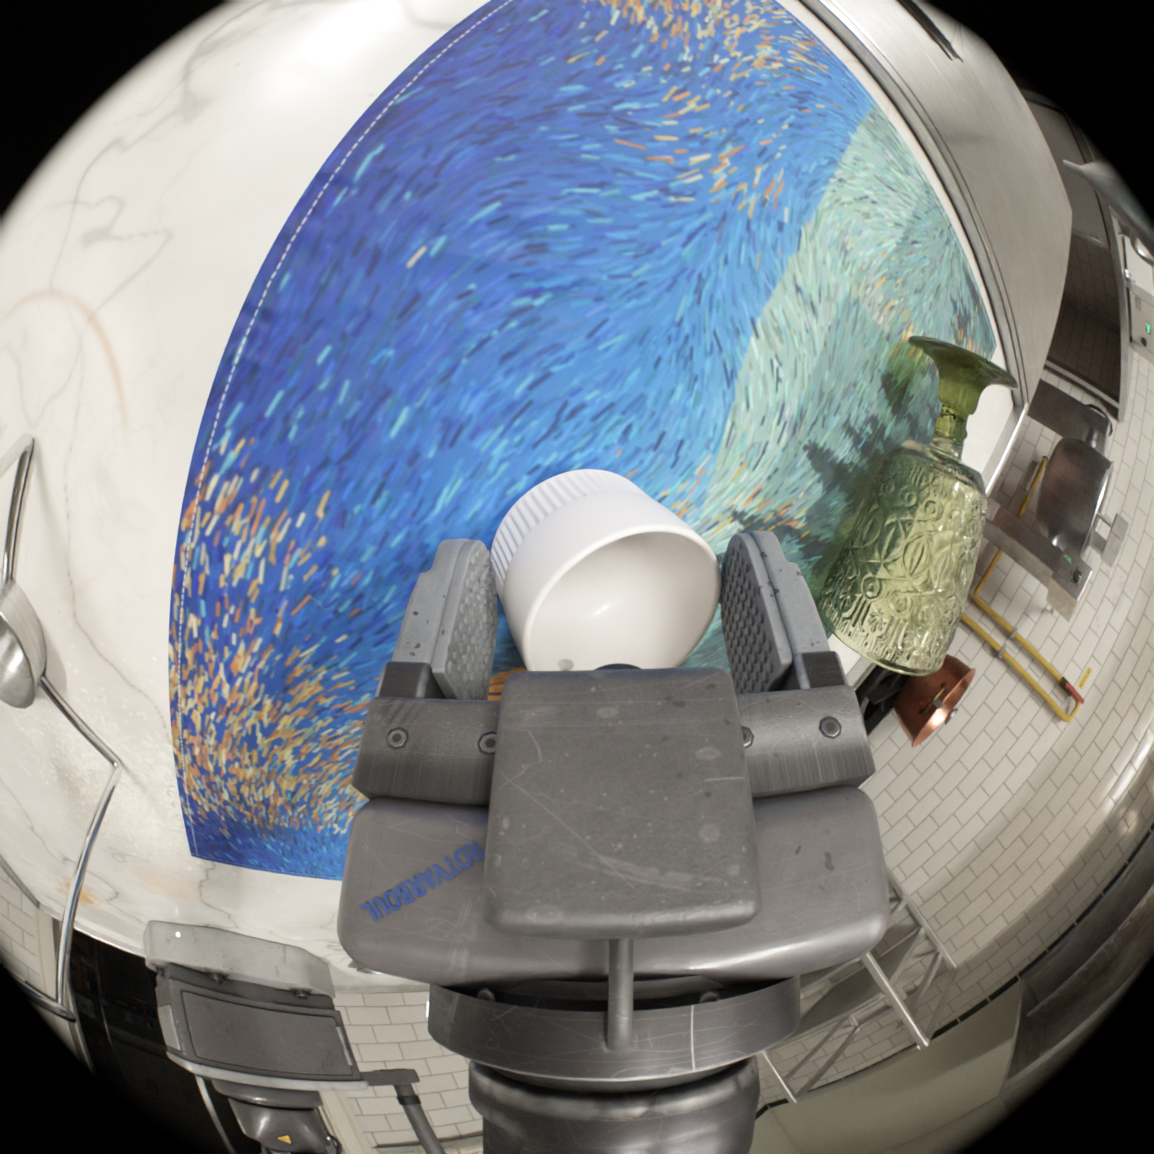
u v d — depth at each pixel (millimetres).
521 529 141
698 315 138
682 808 50
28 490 71
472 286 111
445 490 143
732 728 57
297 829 208
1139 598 752
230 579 128
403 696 93
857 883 56
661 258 123
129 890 193
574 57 70
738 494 189
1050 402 911
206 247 72
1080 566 766
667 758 55
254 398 103
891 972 848
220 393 98
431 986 58
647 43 68
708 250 125
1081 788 813
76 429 76
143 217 53
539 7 51
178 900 218
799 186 115
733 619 134
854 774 70
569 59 70
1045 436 1224
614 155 97
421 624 108
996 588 1381
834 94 85
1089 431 783
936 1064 623
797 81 81
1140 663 703
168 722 145
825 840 62
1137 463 759
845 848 61
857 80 77
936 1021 596
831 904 55
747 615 119
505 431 140
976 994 739
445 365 122
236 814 186
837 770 71
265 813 193
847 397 181
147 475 99
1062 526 874
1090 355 930
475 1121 760
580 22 59
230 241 75
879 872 57
